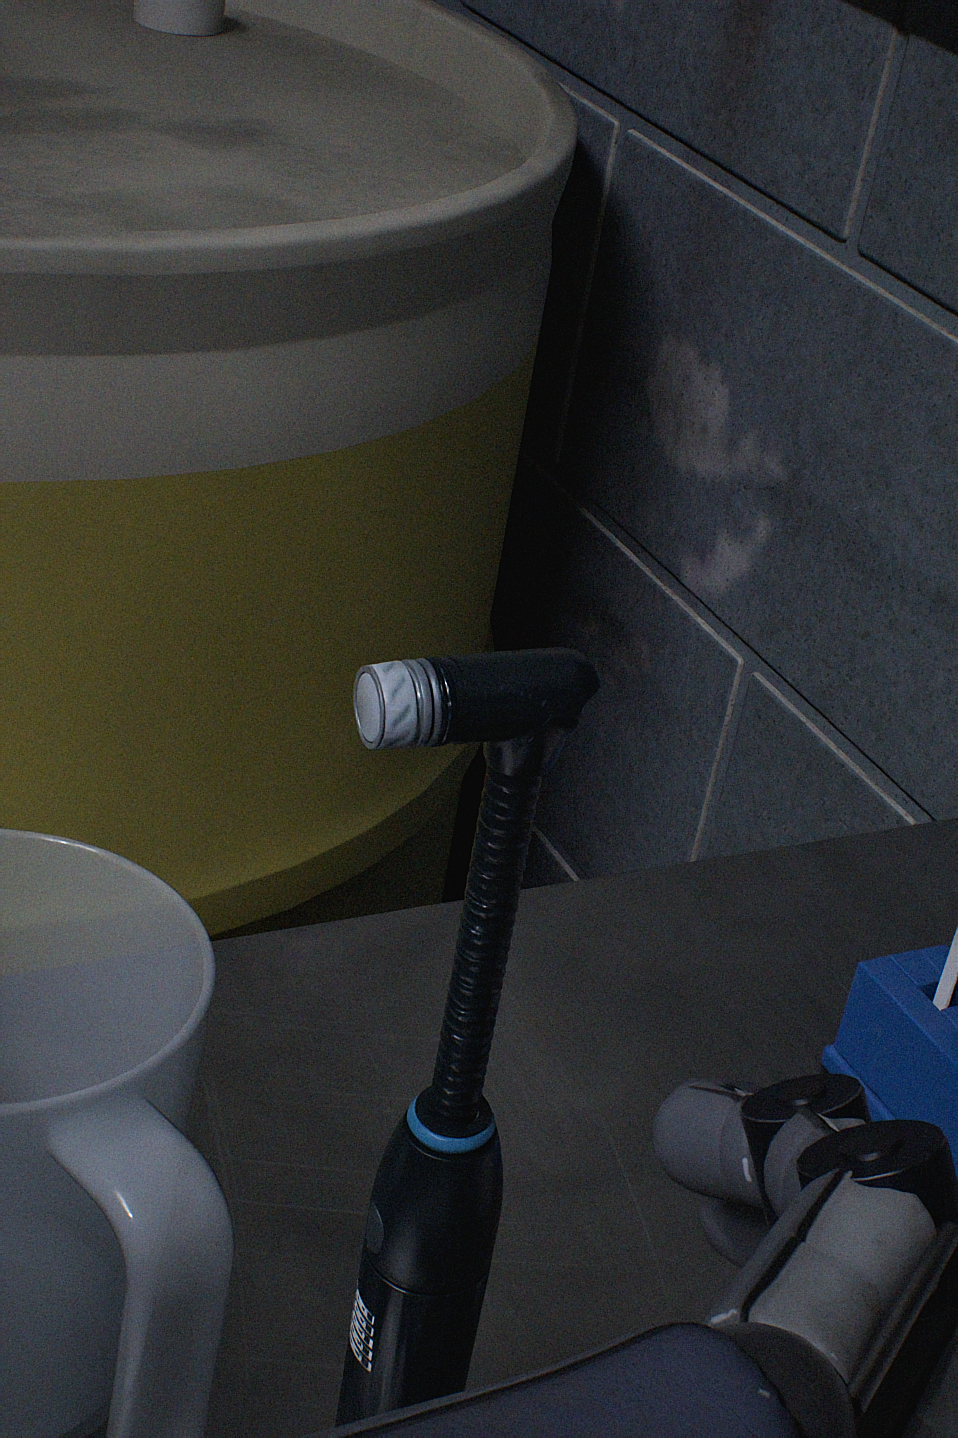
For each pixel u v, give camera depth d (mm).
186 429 780
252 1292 507
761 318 977
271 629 854
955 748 887
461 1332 403
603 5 1068
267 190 905
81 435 761
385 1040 595
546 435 1170
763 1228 232
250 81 1051
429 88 1106
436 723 324
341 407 820
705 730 1059
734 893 687
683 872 693
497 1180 388
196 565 814
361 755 940
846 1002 645
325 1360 492
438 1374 406
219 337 770
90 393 755
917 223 871
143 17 1110
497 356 908
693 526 1048
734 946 661
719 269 1003
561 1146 569
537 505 1189
